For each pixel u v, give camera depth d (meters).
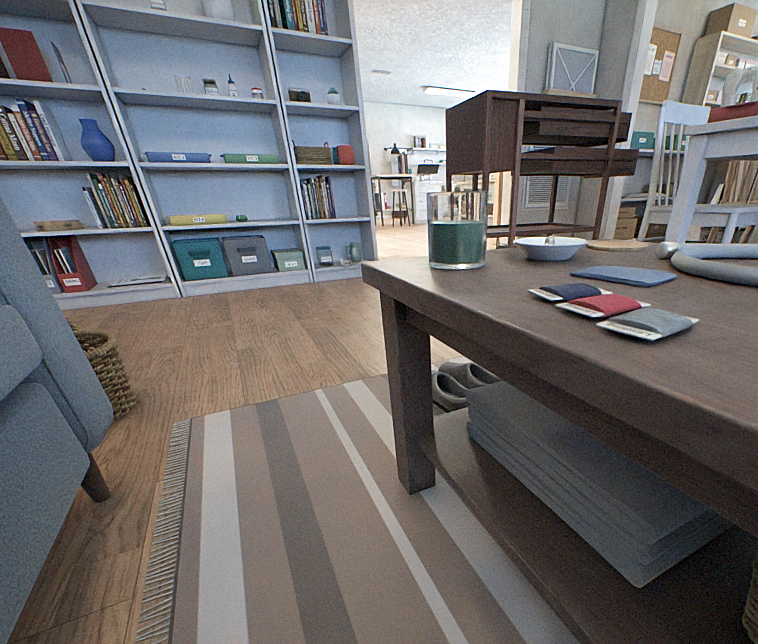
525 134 1.839
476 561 0.601
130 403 1.063
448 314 0.364
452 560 0.603
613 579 0.414
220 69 2.165
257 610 0.536
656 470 0.248
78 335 1.079
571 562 0.434
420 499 0.726
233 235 2.533
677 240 1.617
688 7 3.460
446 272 0.480
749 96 4.103
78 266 2.084
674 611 0.381
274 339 1.589
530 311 0.313
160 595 0.562
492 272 0.474
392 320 0.566
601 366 0.217
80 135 2.022
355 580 0.575
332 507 0.712
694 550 0.430
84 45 1.900
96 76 1.784
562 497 0.479
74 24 1.858
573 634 0.499
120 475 0.816
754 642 0.350
